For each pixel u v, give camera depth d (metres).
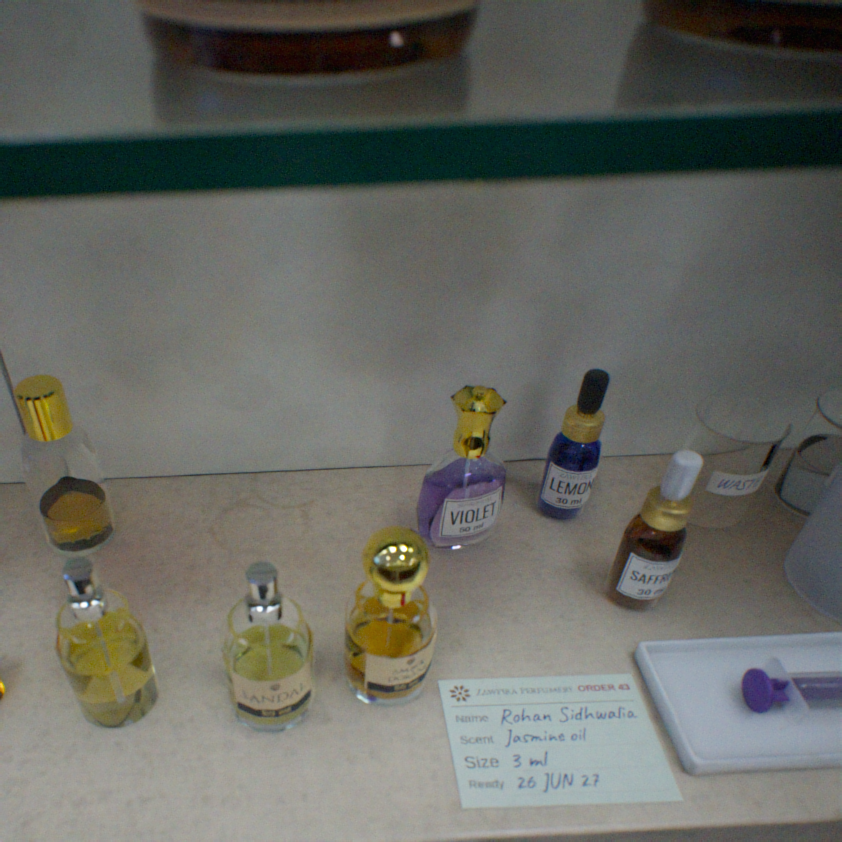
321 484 0.529
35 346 0.462
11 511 0.516
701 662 0.410
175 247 0.423
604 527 0.492
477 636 0.430
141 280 0.436
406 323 0.462
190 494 0.525
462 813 0.355
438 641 0.428
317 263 0.433
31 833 0.353
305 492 0.523
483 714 0.393
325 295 0.447
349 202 0.410
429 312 0.458
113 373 0.478
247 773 0.372
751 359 0.491
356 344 0.471
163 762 0.378
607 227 0.426
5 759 0.381
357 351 0.474
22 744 0.387
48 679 0.416
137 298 0.444
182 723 0.394
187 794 0.365
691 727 0.382
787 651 0.414
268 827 0.352
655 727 0.386
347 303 0.451
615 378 0.497
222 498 0.521
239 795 0.364
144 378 0.481
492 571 0.466
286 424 0.511
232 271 0.434
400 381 0.491
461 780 0.366
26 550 0.489
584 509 0.504
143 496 0.524
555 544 0.481
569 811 0.355
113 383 0.483
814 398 0.515
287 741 0.385
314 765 0.375
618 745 0.378
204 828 0.353
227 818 0.356
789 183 0.413
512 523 0.496
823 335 0.481
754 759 0.358
